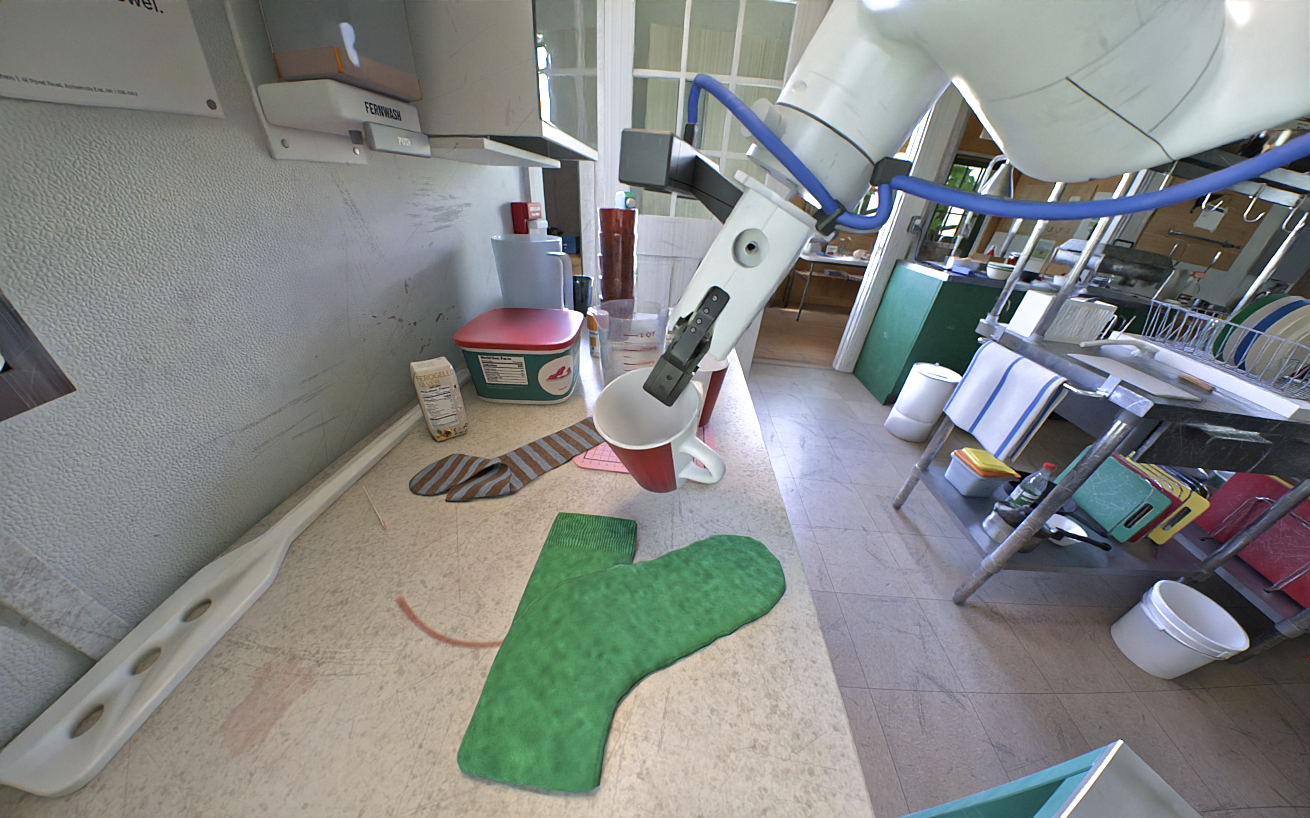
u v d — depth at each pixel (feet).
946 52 0.375
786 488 5.388
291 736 0.614
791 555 1.074
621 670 0.749
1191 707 2.823
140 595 0.749
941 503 4.244
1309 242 6.167
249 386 0.992
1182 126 0.349
